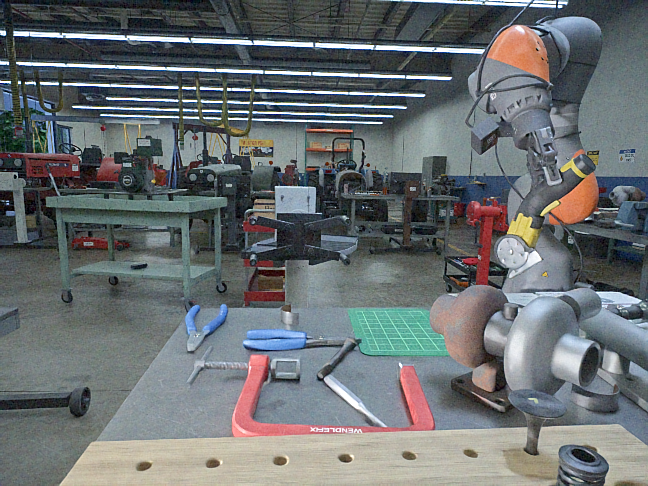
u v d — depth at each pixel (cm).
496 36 88.4
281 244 159.9
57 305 353.9
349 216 691.5
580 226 278.4
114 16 1038.4
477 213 299.9
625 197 264.9
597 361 47.8
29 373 235.4
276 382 59.1
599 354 47.6
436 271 512.7
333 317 86.6
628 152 621.0
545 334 46.7
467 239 785.4
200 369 59.1
